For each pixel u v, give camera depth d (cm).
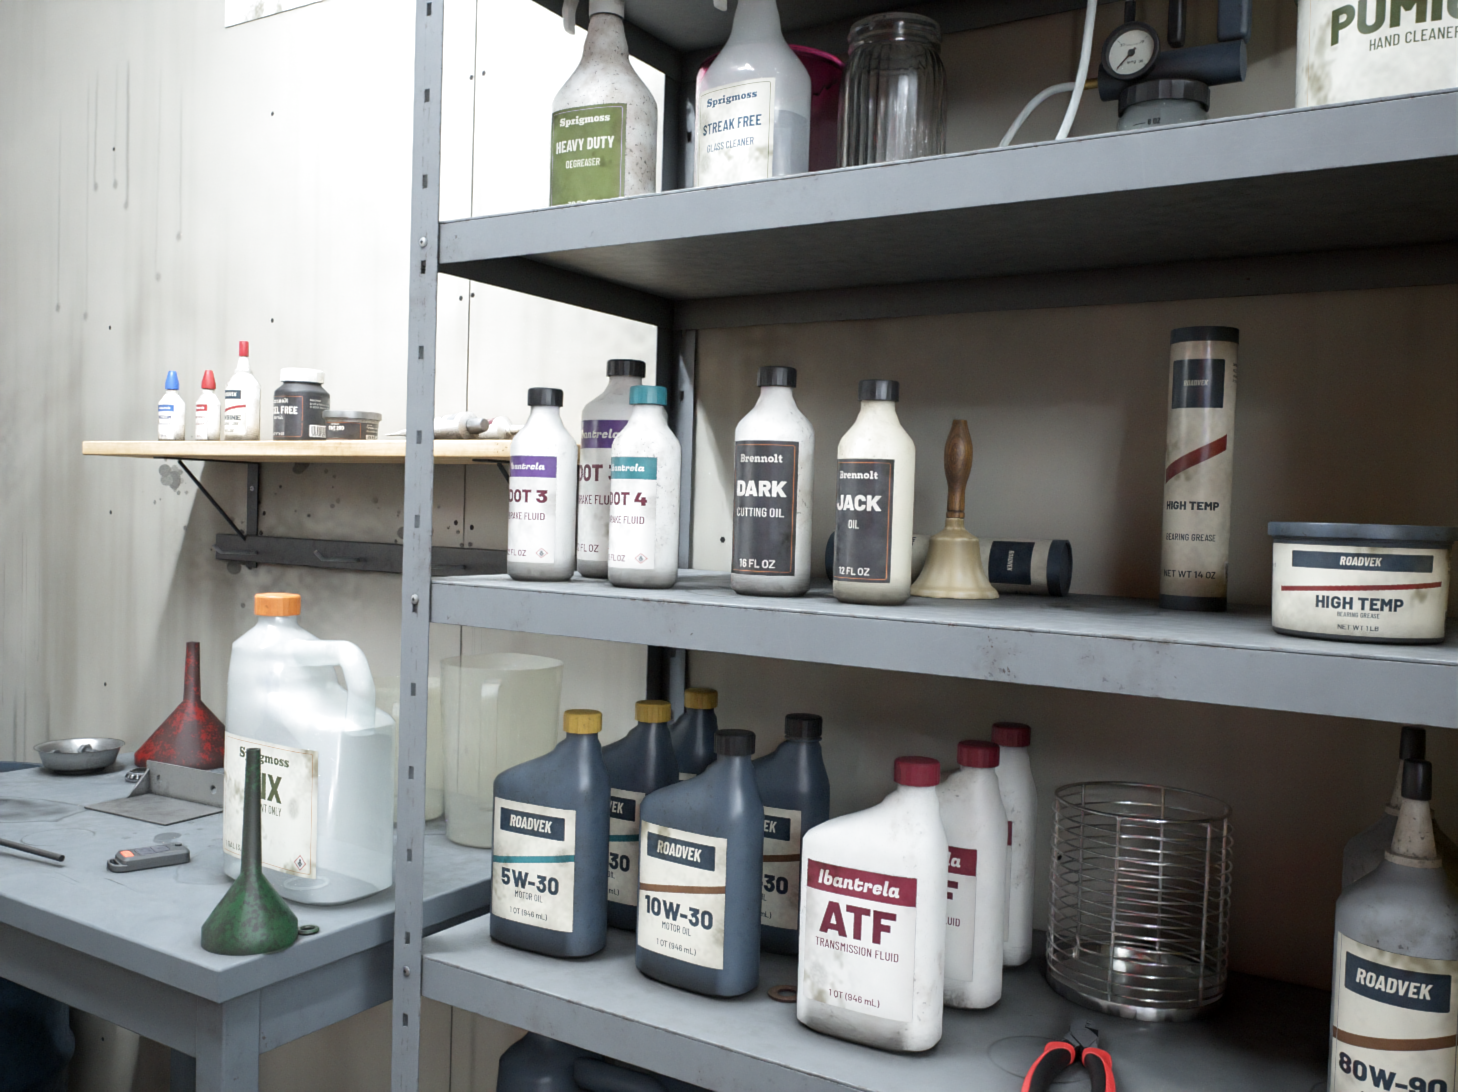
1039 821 125.0
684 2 131.3
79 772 169.9
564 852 111.3
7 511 225.8
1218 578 102.7
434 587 111.0
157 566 202.2
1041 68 124.0
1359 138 71.6
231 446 159.9
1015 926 112.5
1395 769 108.2
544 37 157.9
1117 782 116.5
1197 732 116.9
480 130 163.8
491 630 163.8
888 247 113.9
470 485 165.5
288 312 184.4
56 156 216.2
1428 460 106.6
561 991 104.8
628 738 120.8
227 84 191.3
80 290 212.8
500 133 162.0
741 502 103.9
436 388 168.6
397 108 171.9
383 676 174.7
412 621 112.2
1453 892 78.0
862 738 135.4
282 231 184.9
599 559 120.6
